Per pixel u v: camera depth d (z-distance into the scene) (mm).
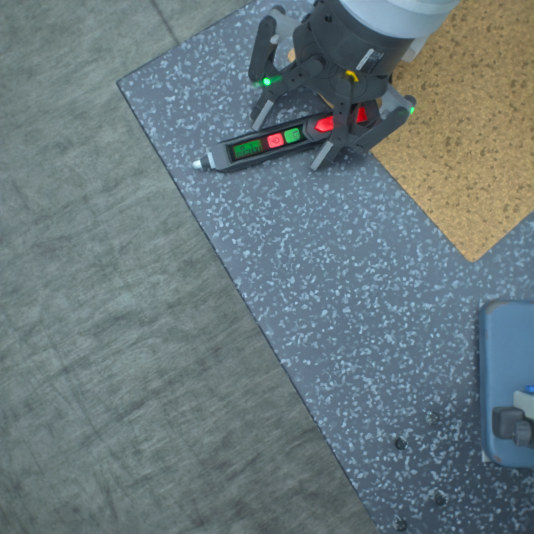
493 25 1069
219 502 1891
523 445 891
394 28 889
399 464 1058
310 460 1893
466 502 1057
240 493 1892
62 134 1915
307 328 1063
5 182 1912
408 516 1056
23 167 1913
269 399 1897
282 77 991
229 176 1069
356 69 933
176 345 1901
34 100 1917
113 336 1902
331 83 981
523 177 1064
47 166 1913
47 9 1923
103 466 1894
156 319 1903
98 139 1915
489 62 1068
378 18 884
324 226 1067
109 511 1891
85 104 1917
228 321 1902
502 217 1062
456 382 1061
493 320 1027
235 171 1069
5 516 1891
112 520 1890
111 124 1915
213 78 1072
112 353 1901
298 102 1071
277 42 987
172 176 1069
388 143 1065
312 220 1067
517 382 1025
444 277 1064
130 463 1894
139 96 1072
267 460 1894
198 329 1902
